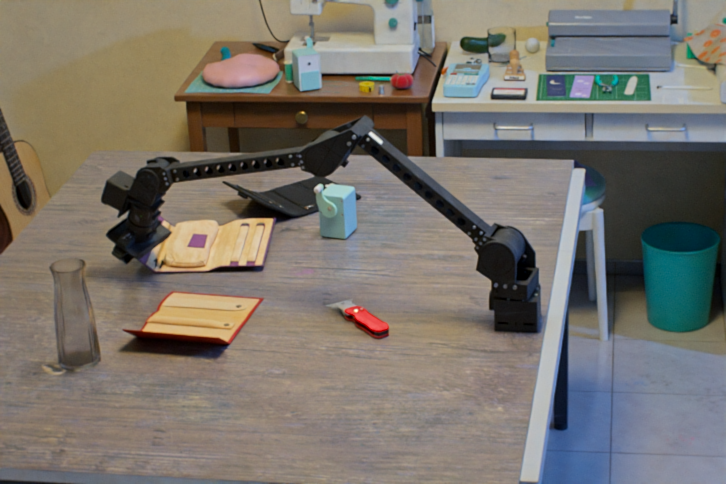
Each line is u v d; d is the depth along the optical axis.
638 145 5.034
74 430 3.025
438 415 3.020
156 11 5.113
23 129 5.330
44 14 5.167
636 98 4.459
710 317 4.949
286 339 3.318
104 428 3.027
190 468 2.889
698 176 5.082
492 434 2.951
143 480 2.881
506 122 4.531
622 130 4.495
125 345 3.323
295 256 3.680
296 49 4.645
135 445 2.968
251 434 2.986
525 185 4.000
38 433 3.021
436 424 2.991
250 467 2.884
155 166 3.465
